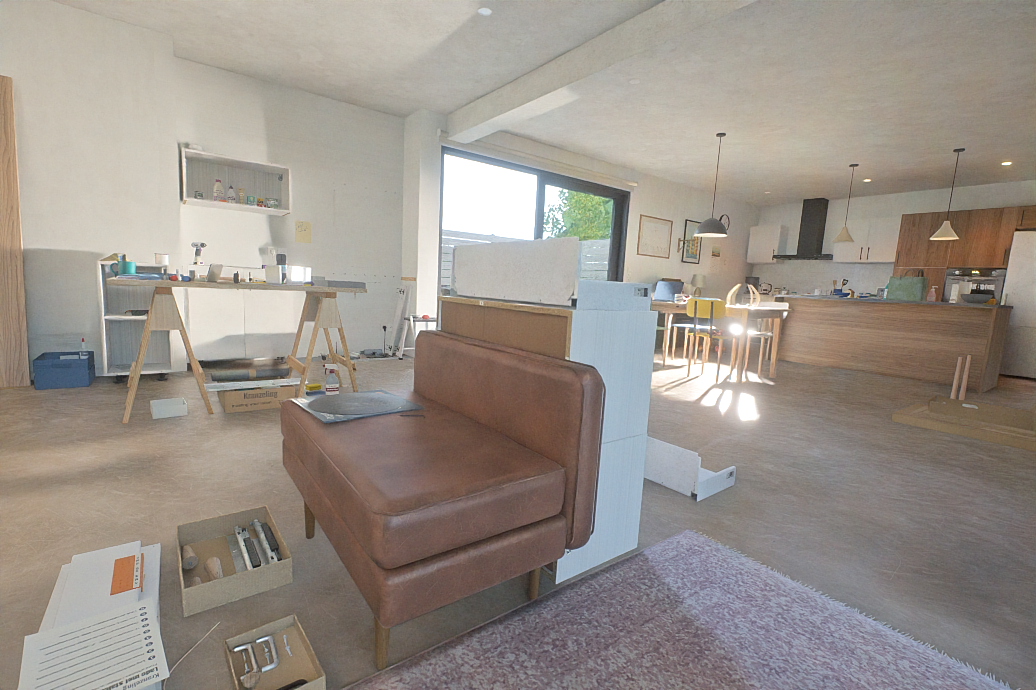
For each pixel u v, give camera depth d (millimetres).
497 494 996
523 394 1266
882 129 4719
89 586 1145
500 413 1354
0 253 3084
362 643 1110
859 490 2168
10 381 3125
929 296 5253
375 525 855
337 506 1039
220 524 1510
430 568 916
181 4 3135
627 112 4625
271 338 4285
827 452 2686
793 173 6550
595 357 1342
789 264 8687
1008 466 2610
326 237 4824
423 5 3000
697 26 2658
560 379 1150
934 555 1636
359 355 5136
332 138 4728
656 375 4869
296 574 1351
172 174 3684
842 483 2240
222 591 1208
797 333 6422
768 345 6489
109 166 3460
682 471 2018
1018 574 1546
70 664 920
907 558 1608
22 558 1358
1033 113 4149
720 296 8678
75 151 3342
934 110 4196
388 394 1647
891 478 2338
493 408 1382
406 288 5241
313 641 1108
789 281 8699
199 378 2730
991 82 3623
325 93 4546
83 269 3453
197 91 4035
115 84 3418
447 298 1828
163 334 3743
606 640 1150
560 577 1375
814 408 3760
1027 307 5878
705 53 3413
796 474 2324
